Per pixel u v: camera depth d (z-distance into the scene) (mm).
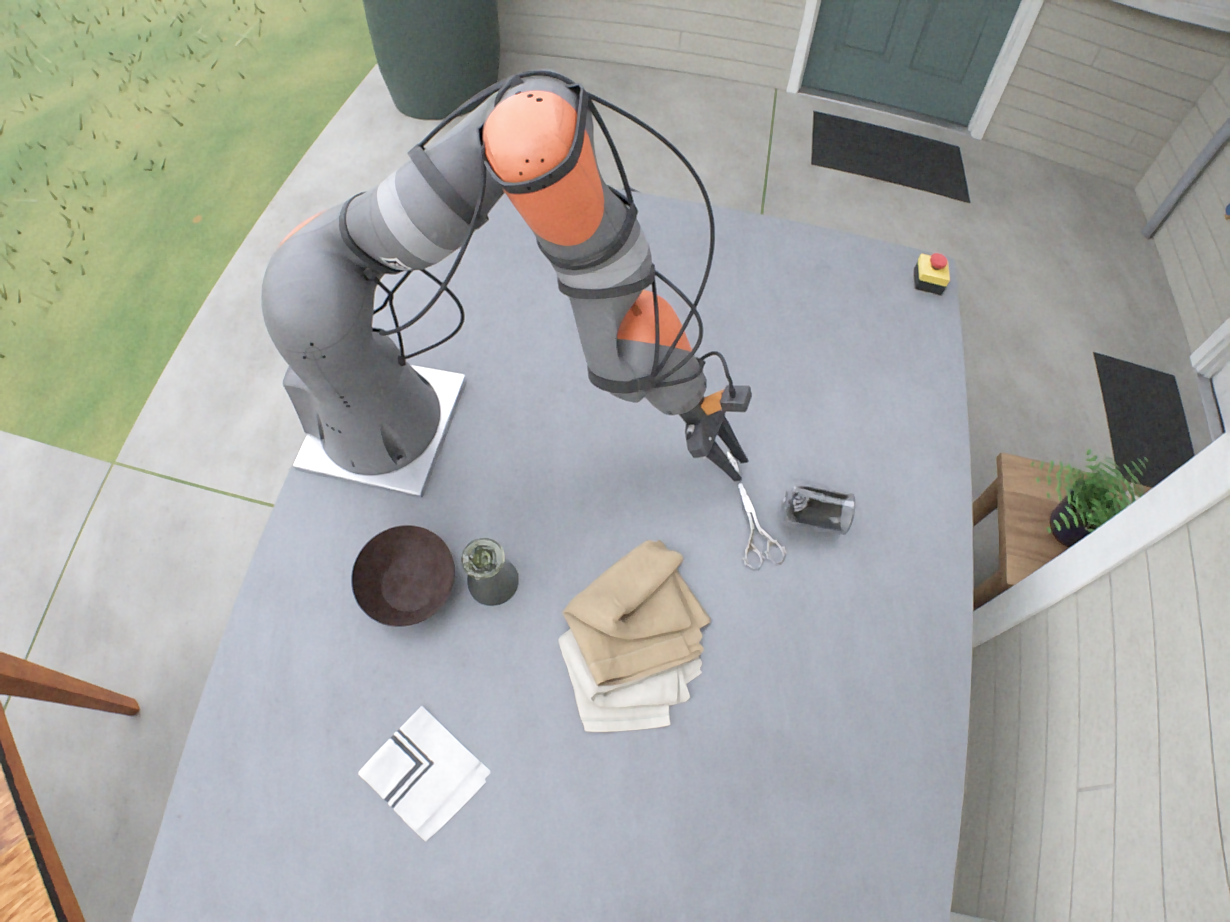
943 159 2906
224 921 877
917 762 1044
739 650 1130
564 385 1364
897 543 1228
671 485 1269
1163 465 2173
